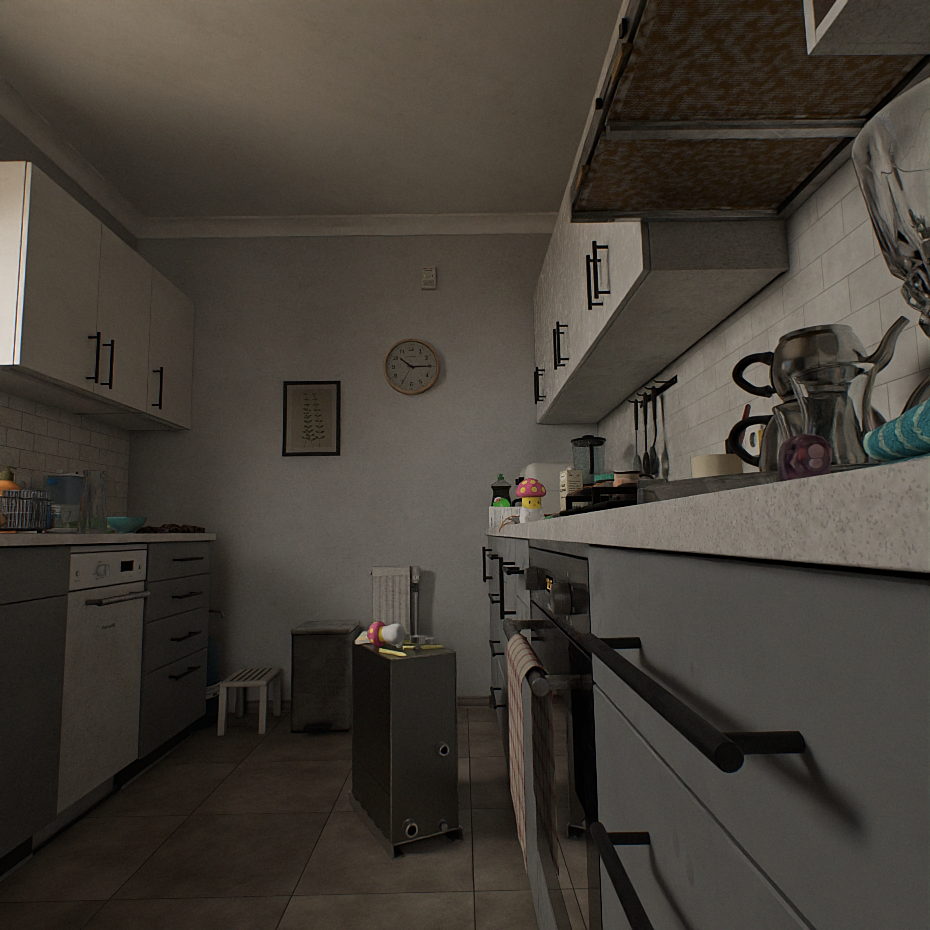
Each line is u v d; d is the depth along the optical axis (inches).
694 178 47.29
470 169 113.43
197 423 126.66
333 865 64.09
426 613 122.85
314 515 124.79
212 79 89.99
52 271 83.90
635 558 19.09
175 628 95.64
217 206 124.58
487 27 81.59
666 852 16.60
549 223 130.87
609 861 16.62
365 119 99.25
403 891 59.21
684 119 40.39
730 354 64.29
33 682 63.91
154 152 106.78
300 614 122.61
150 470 125.51
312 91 92.78
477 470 126.09
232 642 121.91
